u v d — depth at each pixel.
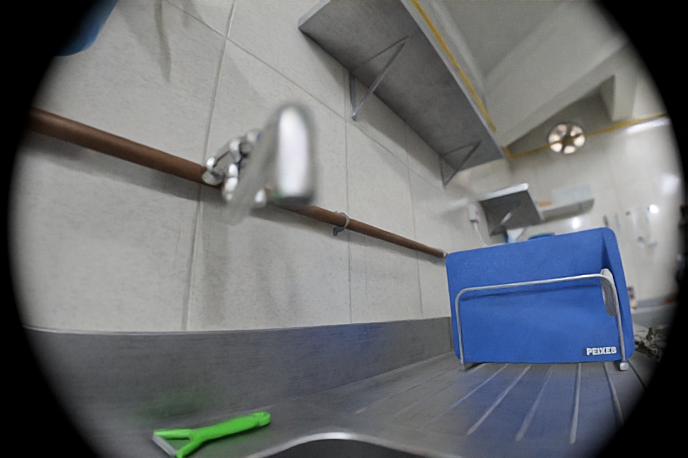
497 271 0.630
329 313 0.551
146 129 0.358
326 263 0.572
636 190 2.275
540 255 0.581
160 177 0.363
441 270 1.011
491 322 0.616
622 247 2.284
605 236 0.510
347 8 0.607
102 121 0.317
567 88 1.921
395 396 0.448
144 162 0.324
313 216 0.528
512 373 0.545
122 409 0.262
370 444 0.278
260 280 0.450
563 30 1.902
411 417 0.349
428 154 1.146
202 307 0.373
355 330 0.569
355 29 0.660
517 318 0.584
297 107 0.150
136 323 0.309
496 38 2.184
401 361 0.672
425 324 0.800
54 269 0.257
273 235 0.487
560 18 1.890
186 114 0.406
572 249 0.544
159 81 0.381
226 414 0.346
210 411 0.332
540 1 1.828
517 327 0.581
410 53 0.730
